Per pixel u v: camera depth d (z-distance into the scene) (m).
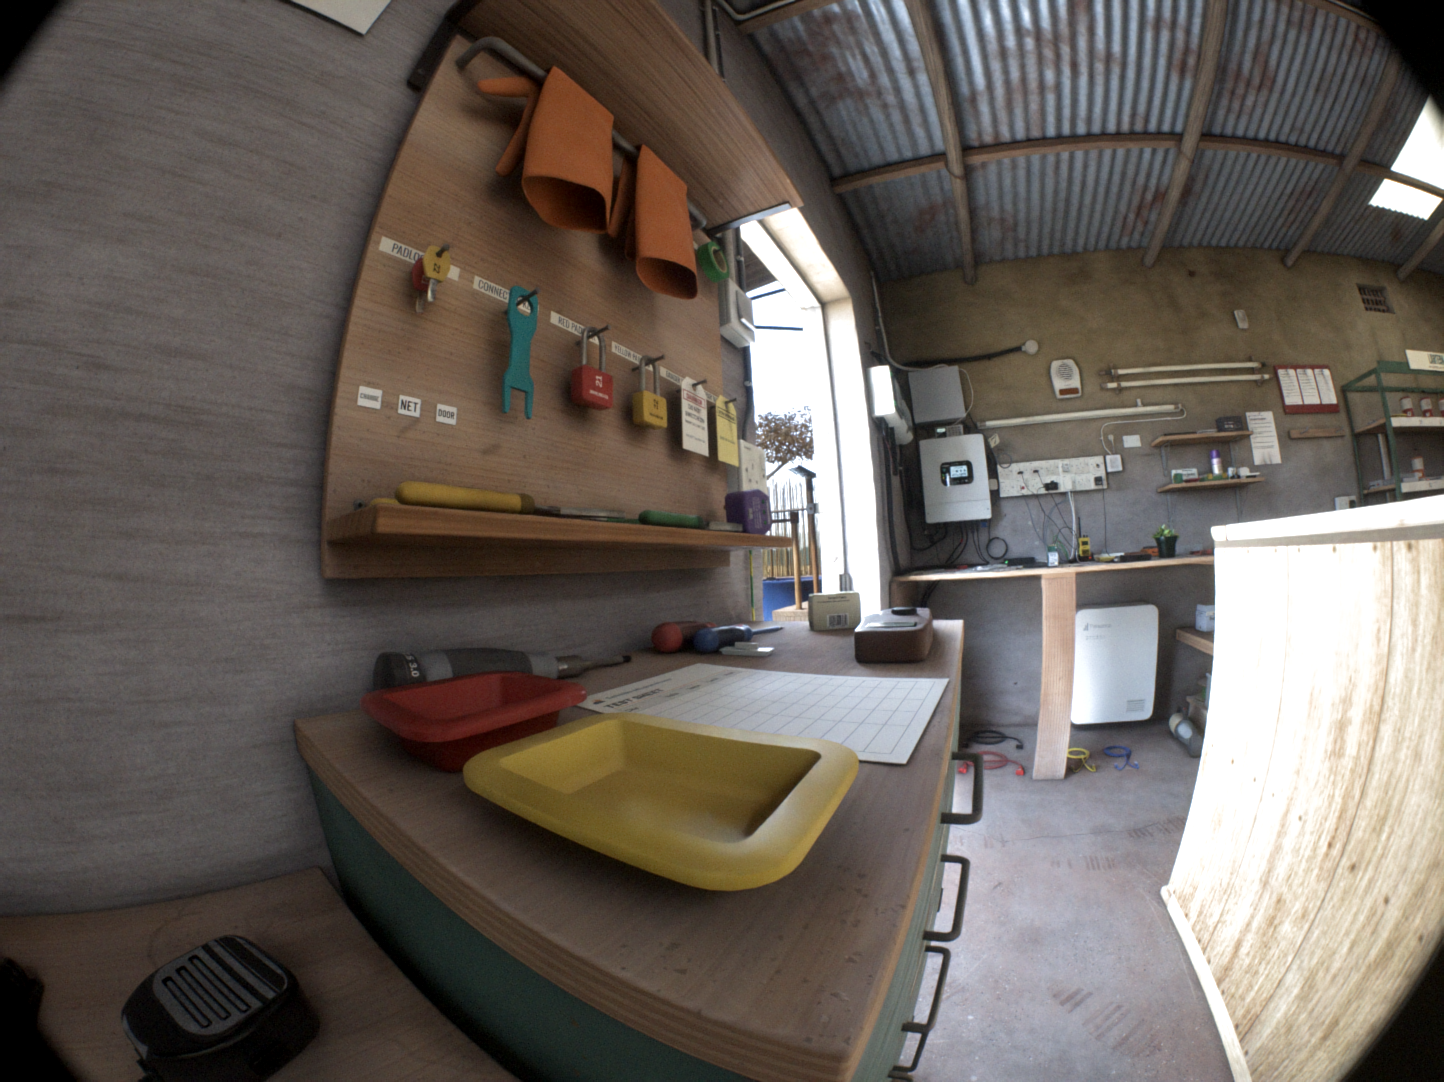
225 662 0.179
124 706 0.118
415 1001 0.117
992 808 1.447
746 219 0.682
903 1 0.888
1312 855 0.231
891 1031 0.153
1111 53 0.796
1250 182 0.989
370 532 0.189
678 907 0.099
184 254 0.144
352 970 0.122
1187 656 1.728
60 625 0.090
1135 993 0.437
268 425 0.212
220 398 0.182
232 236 0.170
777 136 1.199
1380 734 0.171
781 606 2.913
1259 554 0.554
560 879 0.109
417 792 0.152
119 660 0.121
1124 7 0.566
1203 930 0.441
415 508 0.202
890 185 1.861
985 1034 0.511
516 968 0.099
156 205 0.115
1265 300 1.392
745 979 0.073
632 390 0.497
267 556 0.210
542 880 0.108
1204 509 1.719
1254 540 0.571
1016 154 1.445
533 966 0.089
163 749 0.134
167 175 0.114
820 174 1.685
